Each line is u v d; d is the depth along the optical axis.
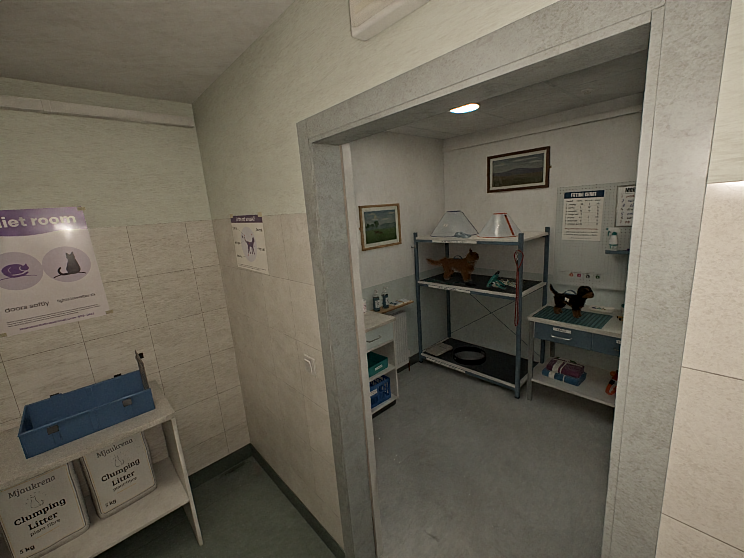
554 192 3.003
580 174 2.828
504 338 3.657
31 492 1.485
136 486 1.790
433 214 3.753
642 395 0.596
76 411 1.700
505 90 0.766
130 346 1.927
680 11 0.472
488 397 3.051
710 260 0.504
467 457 2.355
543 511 1.911
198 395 2.216
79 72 1.499
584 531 1.782
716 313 0.510
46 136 1.604
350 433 1.474
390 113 0.896
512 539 1.767
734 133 0.462
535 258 3.242
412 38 0.805
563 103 2.596
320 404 1.541
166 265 2.007
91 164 1.726
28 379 1.651
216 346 2.262
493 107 2.565
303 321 1.503
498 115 2.822
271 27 1.232
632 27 0.514
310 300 1.419
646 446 0.608
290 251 1.464
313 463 1.731
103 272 1.807
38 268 1.632
